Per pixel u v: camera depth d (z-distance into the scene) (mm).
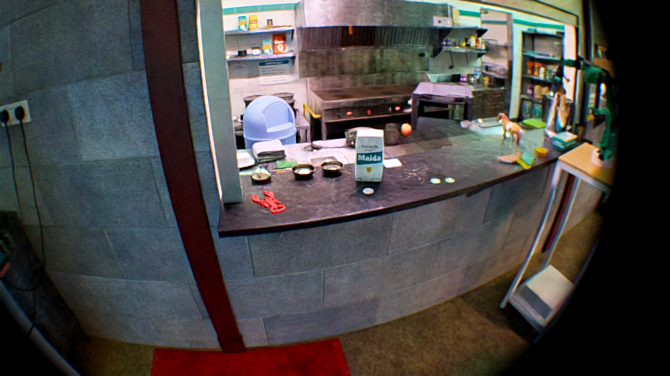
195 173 1006
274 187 1148
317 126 4137
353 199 1017
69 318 1121
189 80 948
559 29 3420
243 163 1705
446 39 3860
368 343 1323
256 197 1069
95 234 1060
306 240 1177
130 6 852
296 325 1344
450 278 1422
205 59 908
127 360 1155
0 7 731
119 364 1109
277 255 1182
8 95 843
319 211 965
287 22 3704
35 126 901
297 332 1366
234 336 1284
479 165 1131
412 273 1340
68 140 939
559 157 965
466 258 1392
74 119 922
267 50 3626
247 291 1227
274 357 1291
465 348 1091
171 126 951
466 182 1016
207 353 1305
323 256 1215
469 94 2375
